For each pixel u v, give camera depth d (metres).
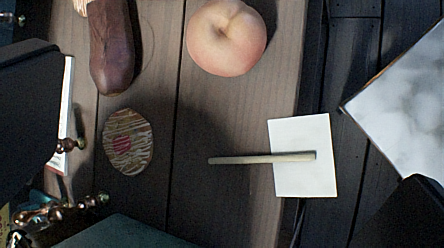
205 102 0.330
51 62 0.054
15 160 0.052
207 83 0.327
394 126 0.313
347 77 0.917
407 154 0.307
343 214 0.938
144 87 0.376
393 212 0.061
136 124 0.371
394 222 0.060
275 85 0.287
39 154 0.062
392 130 0.315
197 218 0.342
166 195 0.365
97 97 0.425
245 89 0.304
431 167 0.293
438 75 0.286
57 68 0.057
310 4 0.696
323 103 0.961
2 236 0.422
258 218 0.302
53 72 0.056
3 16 0.482
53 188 0.495
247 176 0.307
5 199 0.052
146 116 0.376
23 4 0.529
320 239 0.979
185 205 0.350
